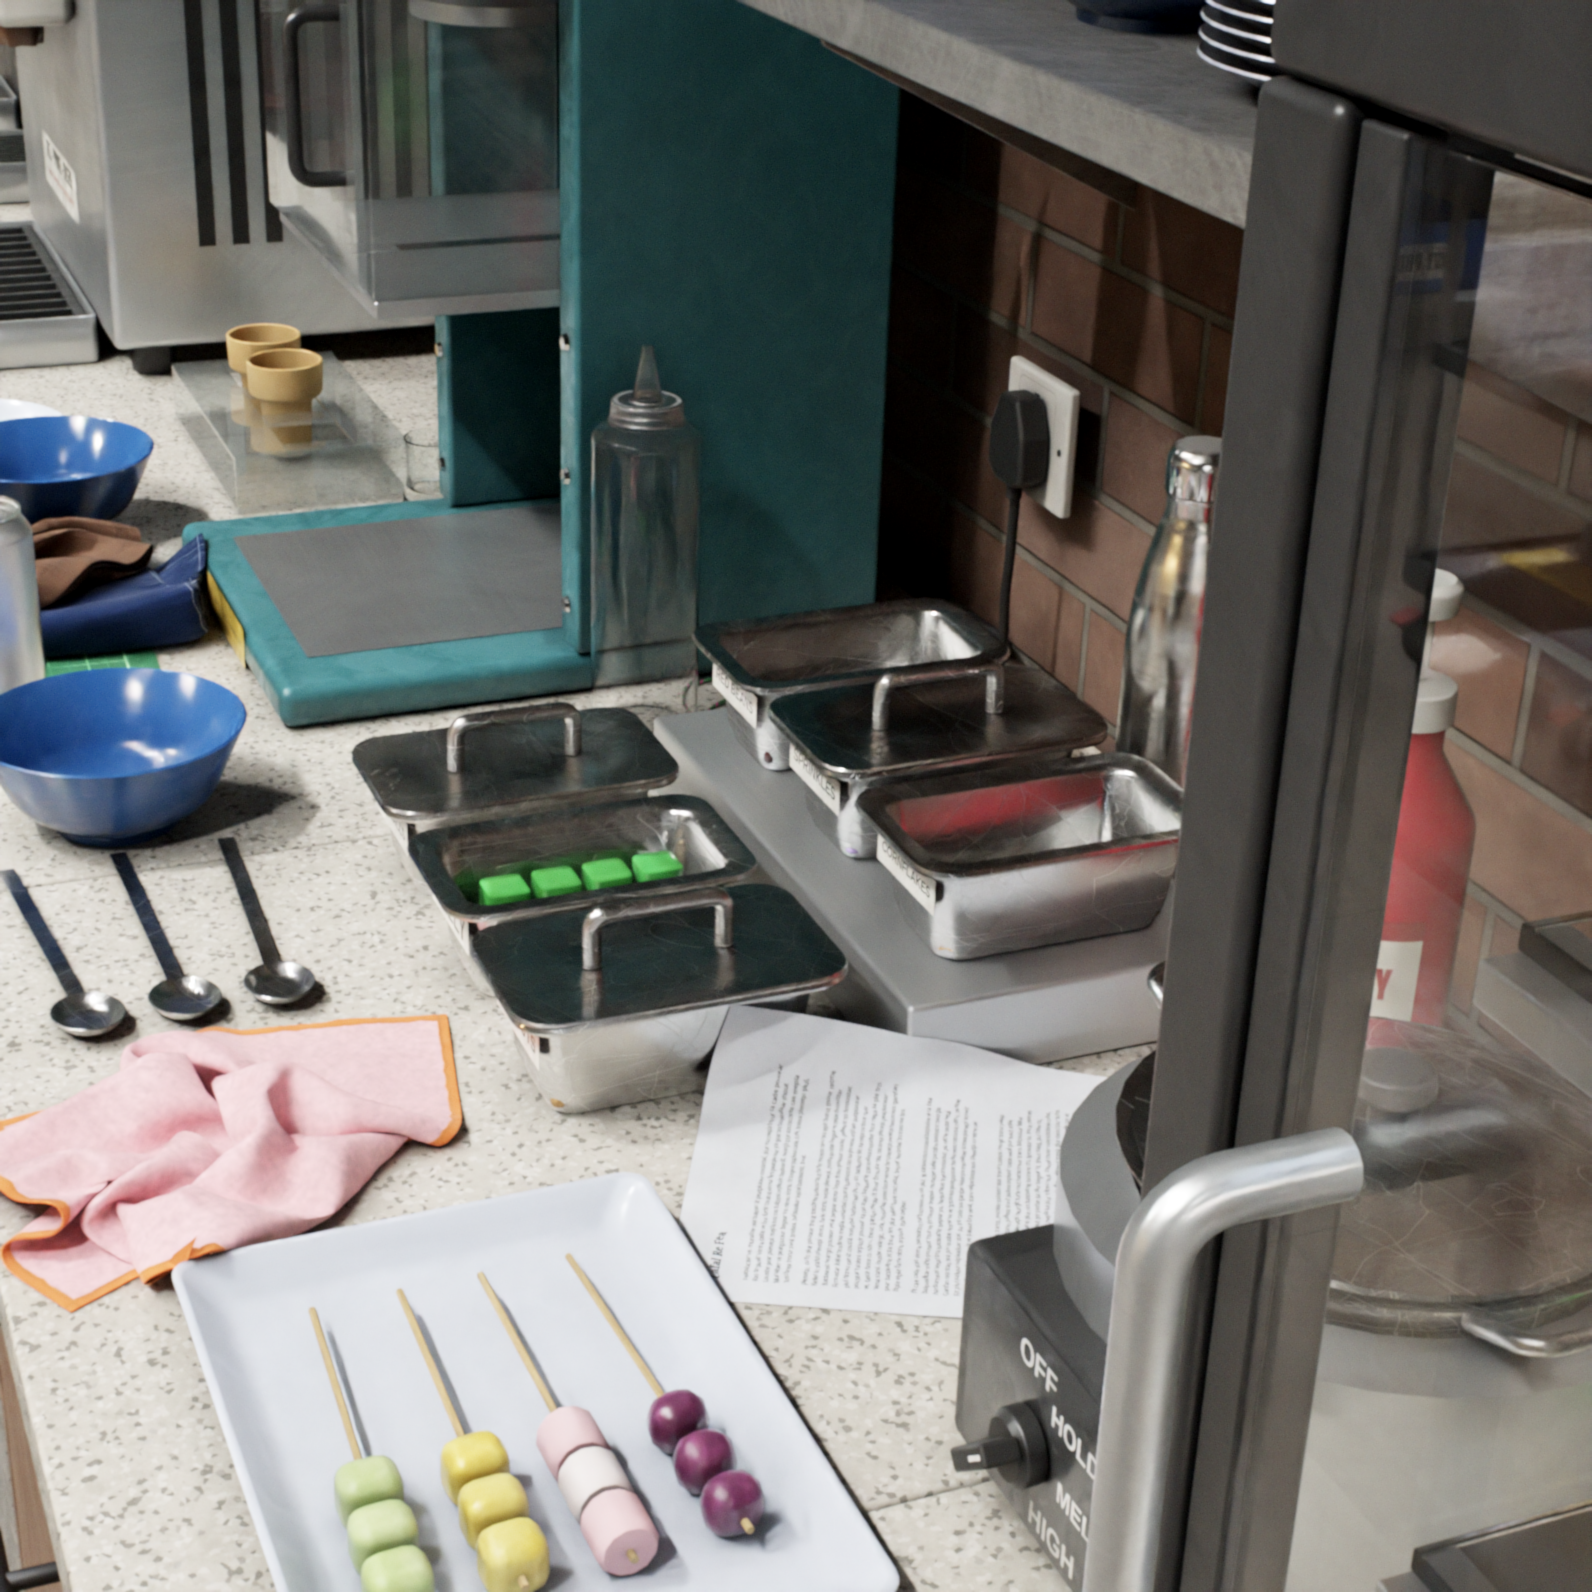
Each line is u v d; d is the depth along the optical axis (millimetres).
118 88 2282
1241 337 421
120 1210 1211
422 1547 1034
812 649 1632
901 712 1502
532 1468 1077
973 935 1367
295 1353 1139
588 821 1482
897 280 1987
